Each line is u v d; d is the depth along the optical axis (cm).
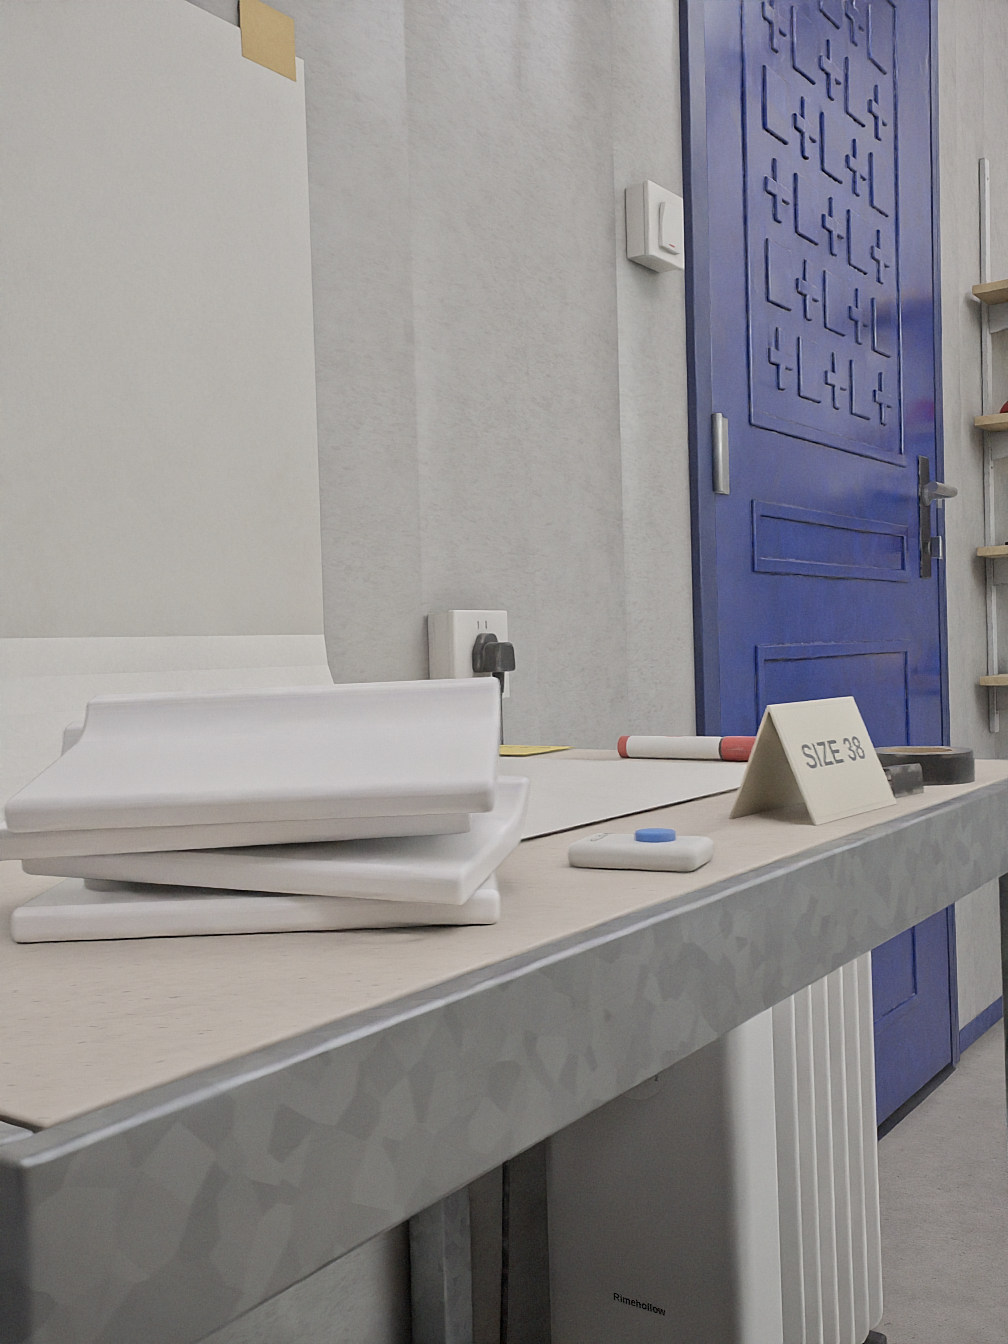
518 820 45.7
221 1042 29.4
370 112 117.7
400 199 120.9
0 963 37.9
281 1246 28.1
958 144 260.7
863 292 214.6
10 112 87.7
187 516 99.2
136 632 95.2
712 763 93.0
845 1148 131.5
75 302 91.5
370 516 116.8
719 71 172.4
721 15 173.0
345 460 114.2
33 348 88.7
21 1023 31.6
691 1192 116.1
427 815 41.0
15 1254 23.2
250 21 105.4
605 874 49.3
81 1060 28.5
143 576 95.8
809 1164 125.2
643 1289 119.3
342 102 114.7
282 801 39.7
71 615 90.8
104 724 47.1
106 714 47.3
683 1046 42.9
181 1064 28.0
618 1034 39.6
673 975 42.4
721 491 169.2
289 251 108.5
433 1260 116.6
